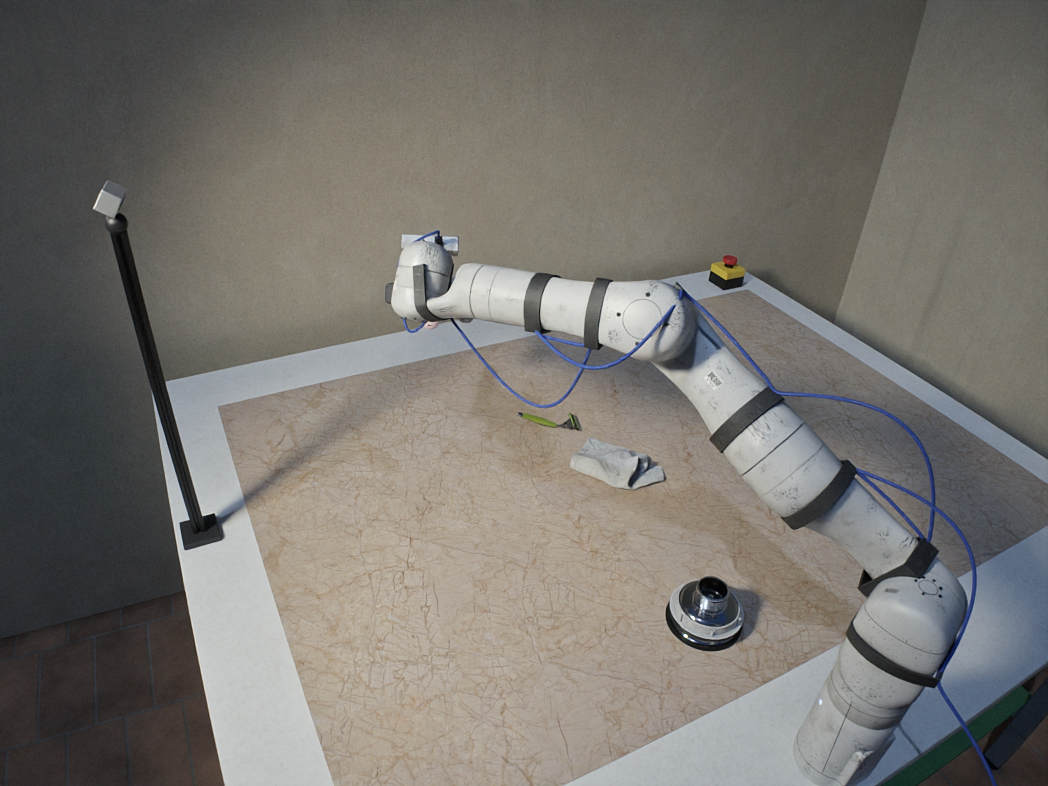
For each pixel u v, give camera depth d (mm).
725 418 797
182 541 1150
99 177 1365
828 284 2455
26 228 1355
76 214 1382
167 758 1606
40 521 1707
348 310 1758
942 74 1982
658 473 1343
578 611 1083
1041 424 1941
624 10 1625
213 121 1400
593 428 1457
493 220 1789
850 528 758
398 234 1704
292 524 1207
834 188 2217
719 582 1050
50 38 1202
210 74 1351
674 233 2050
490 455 1376
